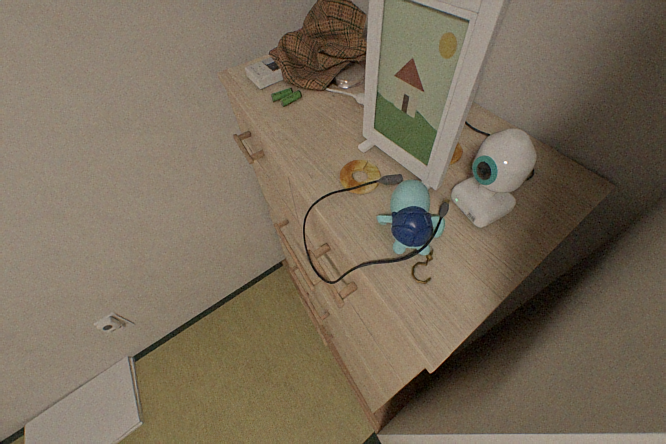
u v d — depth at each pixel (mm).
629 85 357
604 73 373
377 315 379
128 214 776
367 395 870
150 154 713
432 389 736
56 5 473
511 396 222
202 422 1026
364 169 433
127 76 589
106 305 923
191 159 788
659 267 196
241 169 914
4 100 504
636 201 402
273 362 1136
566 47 395
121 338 1061
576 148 439
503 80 490
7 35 462
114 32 536
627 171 397
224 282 1235
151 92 632
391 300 314
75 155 619
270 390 1079
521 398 203
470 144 466
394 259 335
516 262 337
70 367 995
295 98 555
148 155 712
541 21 407
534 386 201
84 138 610
